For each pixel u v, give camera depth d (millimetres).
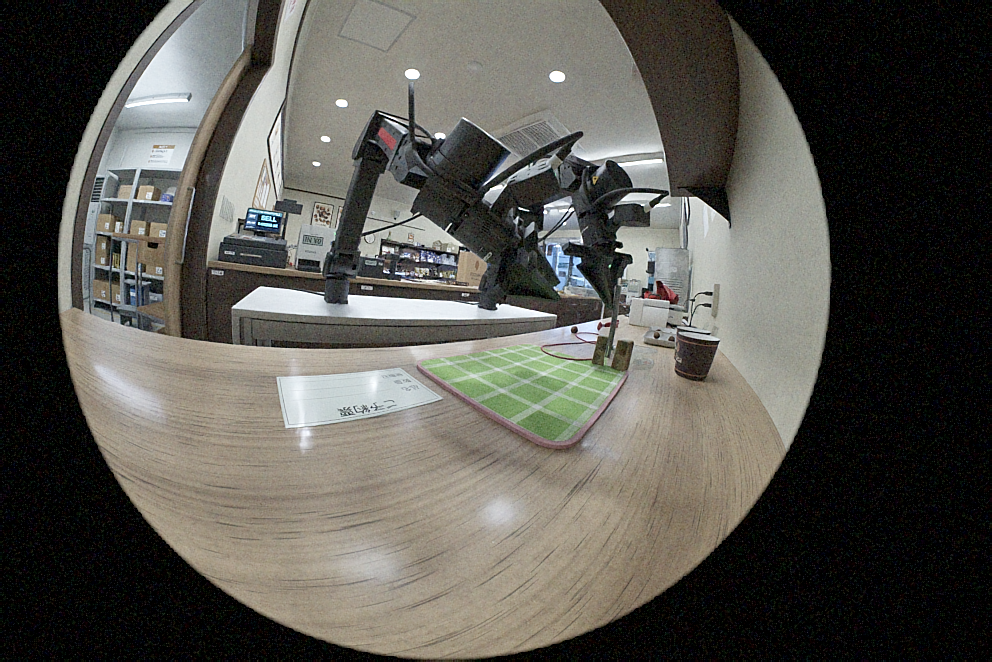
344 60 1410
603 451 123
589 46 947
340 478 93
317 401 167
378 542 55
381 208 5861
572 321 3053
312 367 231
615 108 1504
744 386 121
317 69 1466
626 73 1035
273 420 123
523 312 837
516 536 62
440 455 132
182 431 60
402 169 264
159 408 59
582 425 160
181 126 1344
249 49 540
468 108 2127
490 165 211
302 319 378
